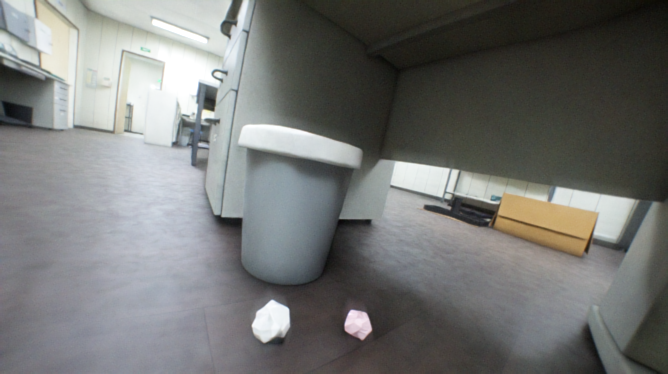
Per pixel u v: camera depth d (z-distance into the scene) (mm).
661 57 319
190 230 522
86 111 4091
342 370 234
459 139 635
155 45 4529
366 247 680
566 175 417
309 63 621
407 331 322
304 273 394
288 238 360
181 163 1746
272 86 578
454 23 472
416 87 772
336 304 362
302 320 307
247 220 384
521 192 3068
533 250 1136
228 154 562
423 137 741
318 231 379
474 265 696
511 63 514
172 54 4792
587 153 386
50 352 164
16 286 218
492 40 526
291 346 255
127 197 639
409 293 443
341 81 702
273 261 371
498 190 3353
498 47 539
